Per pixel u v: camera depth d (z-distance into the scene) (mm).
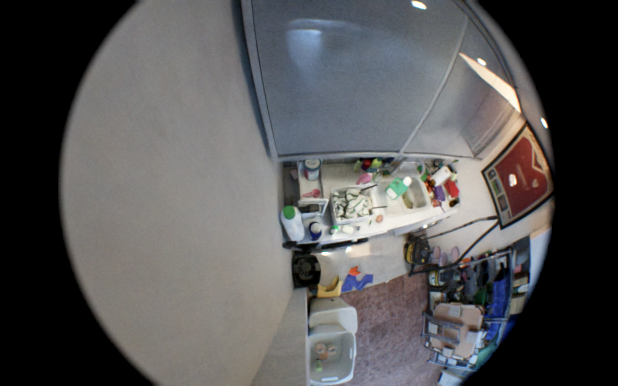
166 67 61
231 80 221
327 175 1240
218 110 191
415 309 1214
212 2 60
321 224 1037
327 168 1276
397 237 1817
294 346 235
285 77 307
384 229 1008
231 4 106
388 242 1789
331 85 337
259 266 345
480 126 371
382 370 681
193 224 130
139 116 51
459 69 183
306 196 894
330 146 565
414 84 302
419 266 1558
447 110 358
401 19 132
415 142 552
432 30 119
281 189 1016
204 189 162
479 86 186
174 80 80
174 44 55
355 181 1215
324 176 1235
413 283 1441
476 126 382
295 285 1219
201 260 130
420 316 1124
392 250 1728
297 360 169
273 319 342
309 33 205
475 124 373
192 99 121
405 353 788
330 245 1219
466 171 984
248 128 354
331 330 724
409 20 125
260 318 250
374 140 544
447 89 276
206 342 70
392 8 112
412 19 119
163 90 70
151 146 72
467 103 289
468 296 615
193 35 74
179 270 89
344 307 959
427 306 1187
